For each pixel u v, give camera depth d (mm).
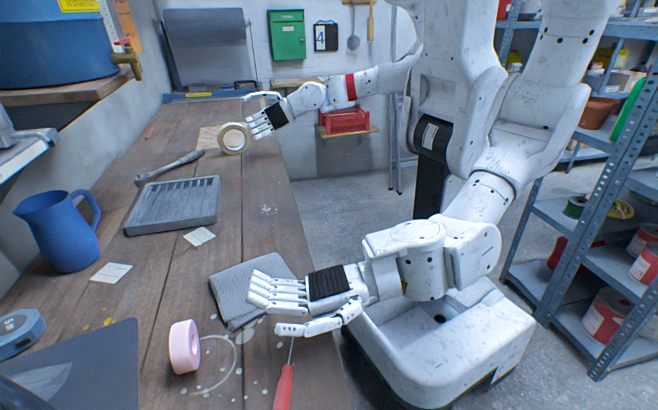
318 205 2494
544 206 1486
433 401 999
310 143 2683
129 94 1364
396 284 440
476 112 673
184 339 440
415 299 460
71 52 565
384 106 2675
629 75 2546
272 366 474
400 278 466
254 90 1924
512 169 507
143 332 527
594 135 1196
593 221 1223
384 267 436
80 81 588
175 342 437
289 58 2226
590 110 1213
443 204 864
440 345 1050
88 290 607
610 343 1227
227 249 703
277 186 941
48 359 484
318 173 2848
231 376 463
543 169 538
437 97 774
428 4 665
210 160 1106
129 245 719
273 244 715
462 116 687
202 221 770
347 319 394
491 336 1075
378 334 1090
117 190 936
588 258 1272
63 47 554
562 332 1437
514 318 1135
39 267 663
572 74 499
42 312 565
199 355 485
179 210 831
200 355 491
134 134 1353
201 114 1640
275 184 952
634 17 2286
